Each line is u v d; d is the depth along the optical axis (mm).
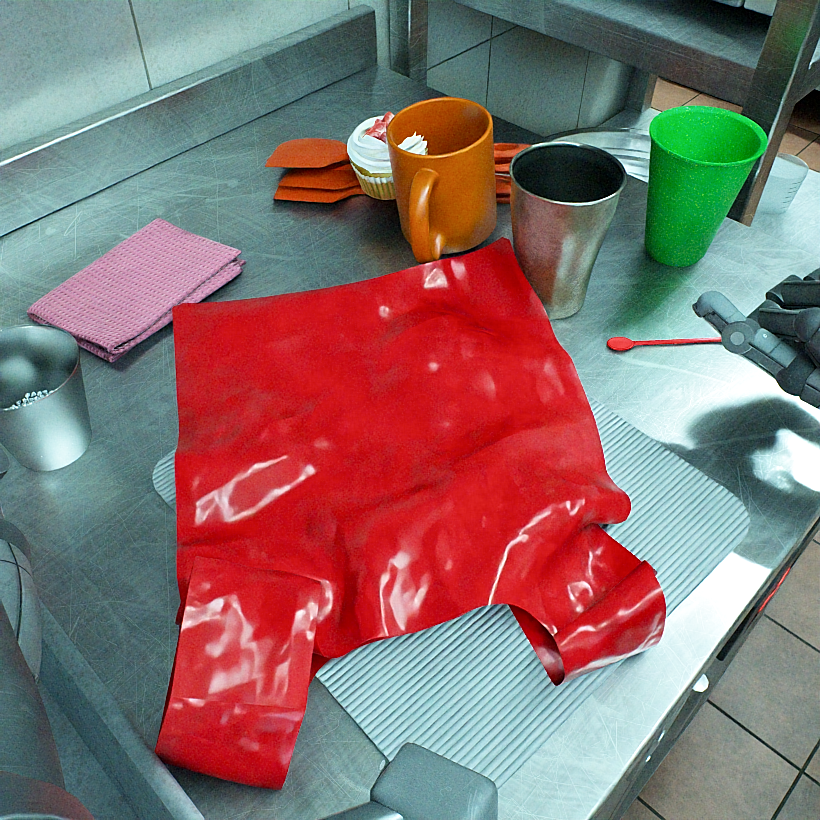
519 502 450
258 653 366
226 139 801
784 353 490
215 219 709
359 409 549
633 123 1400
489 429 525
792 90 659
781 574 546
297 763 398
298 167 755
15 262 668
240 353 574
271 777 371
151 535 488
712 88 697
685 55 697
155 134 750
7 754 168
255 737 363
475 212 644
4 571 217
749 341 497
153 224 684
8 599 209
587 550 472
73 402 493
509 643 437
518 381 562
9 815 138
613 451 527
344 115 833
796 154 2392
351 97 859
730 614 452
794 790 1194
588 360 589
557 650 433
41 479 516
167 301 619
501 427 522
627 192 736
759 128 605
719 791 1193
